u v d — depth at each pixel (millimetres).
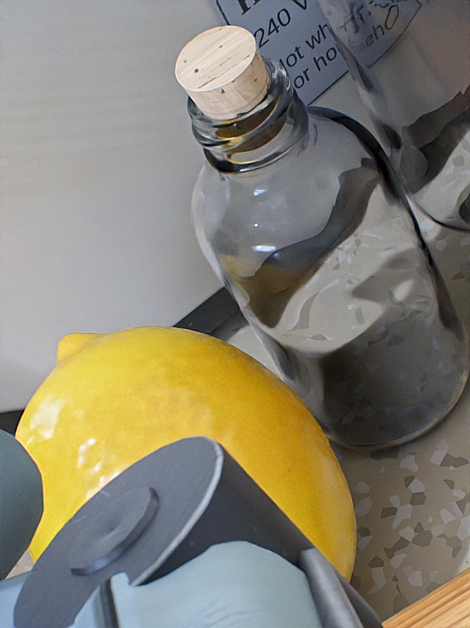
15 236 330
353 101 362
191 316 366
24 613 104
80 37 312
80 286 345
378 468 342
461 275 366
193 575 95
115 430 287
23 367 355
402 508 334
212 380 294
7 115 312
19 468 159
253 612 91
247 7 330
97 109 322
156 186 341
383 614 321
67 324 350
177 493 102
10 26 302
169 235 350
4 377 356
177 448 108
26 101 313
